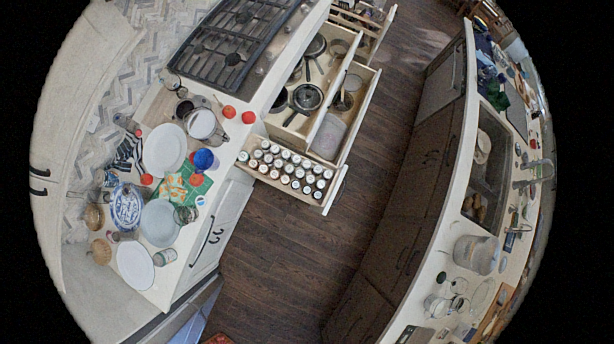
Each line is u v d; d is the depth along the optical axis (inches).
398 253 44.13
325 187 40.46
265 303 63.67
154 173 32.57
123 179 33.47
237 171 44.19
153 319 27.91
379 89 74.72
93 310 17.00
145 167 32.61
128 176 33.56
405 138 71.94
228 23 36.53
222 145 34.35
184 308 36.88
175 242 31.96
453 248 31.68
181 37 36.60
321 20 43.91
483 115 39.76
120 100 30.19
